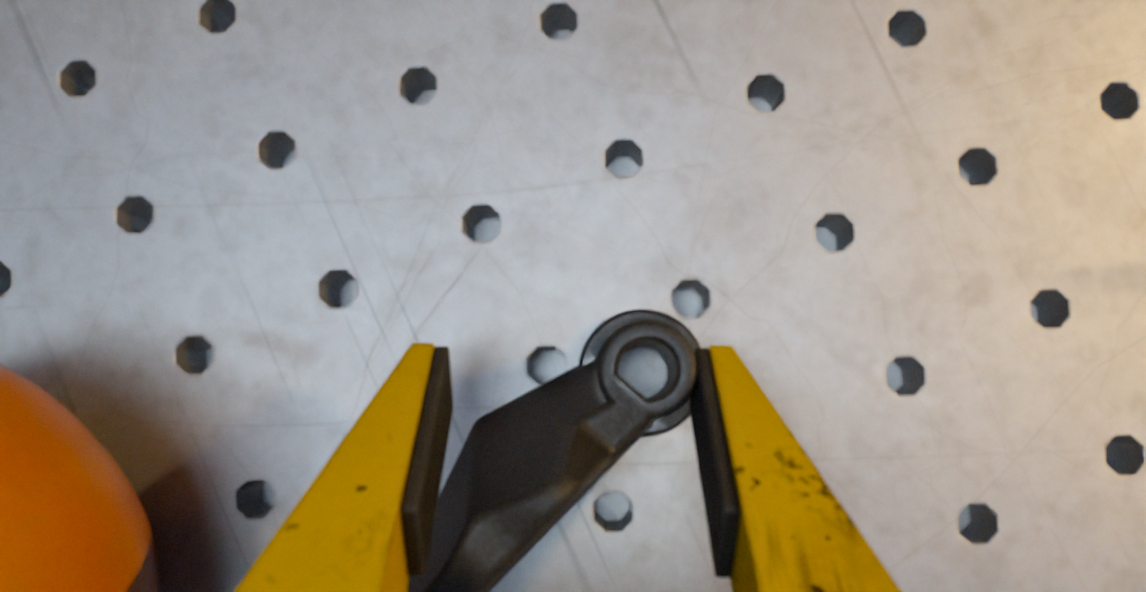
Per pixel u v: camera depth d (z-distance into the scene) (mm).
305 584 99
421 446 118
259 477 155
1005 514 151
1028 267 155
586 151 158
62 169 160
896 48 158
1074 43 158
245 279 158
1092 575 150
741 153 157
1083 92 157
